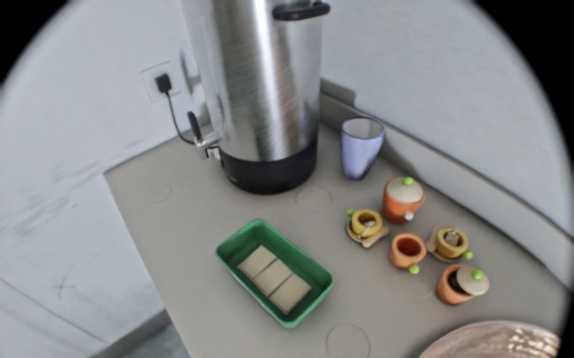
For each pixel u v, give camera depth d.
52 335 0.942
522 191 0.424
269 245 0.509
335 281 0.458
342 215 0.546
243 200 0.597
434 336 0.386
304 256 0.440
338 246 0.501
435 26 0.400
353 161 0.549
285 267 0.473
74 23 0.472
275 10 0.324
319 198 0.580
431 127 0.516
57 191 0.671
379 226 0.476
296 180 0.583
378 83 0.561
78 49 0.512
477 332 0.364
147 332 1.308
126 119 0.677
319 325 0.415
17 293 0.753
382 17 0.466
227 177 0.650
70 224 0.749
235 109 0.446
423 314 0.408
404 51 0.473
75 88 0.558
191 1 0.337
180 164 0.700
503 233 0.478
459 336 0.363
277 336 0.410
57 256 0.779
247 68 0.387
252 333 0.417
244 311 0.440
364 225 0.485
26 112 0.518
